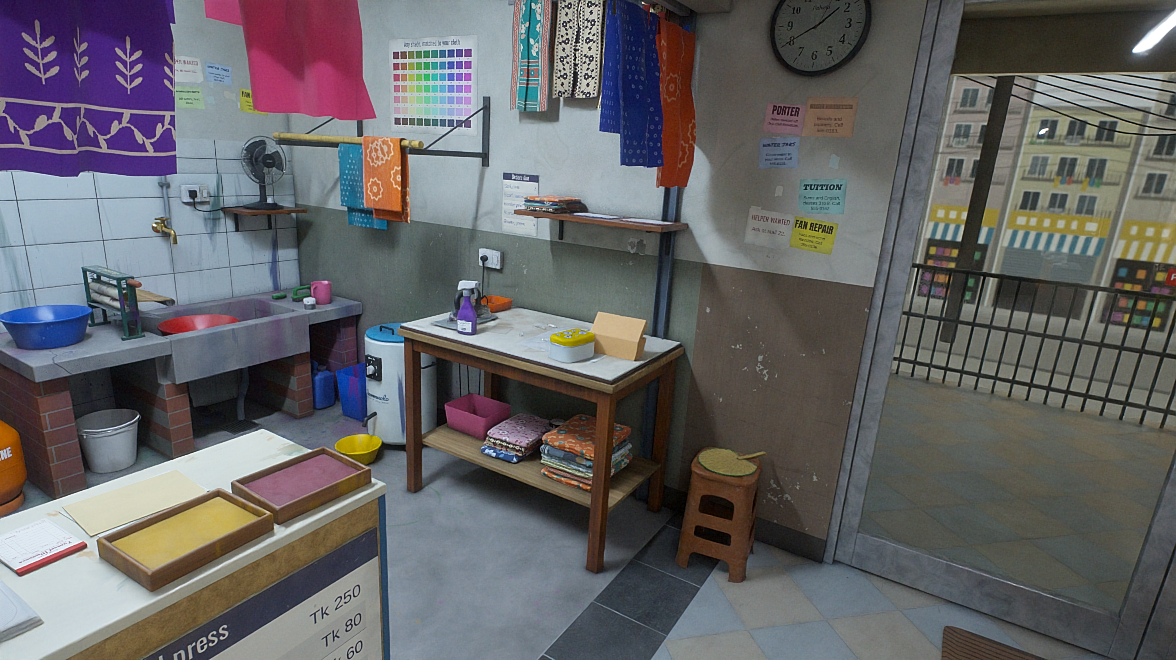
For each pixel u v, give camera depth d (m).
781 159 2.319
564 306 2.968
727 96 2.376
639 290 2.741
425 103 3.163
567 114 2.752
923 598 2.384
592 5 2.512
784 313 2.429
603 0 2.519
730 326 2.555
